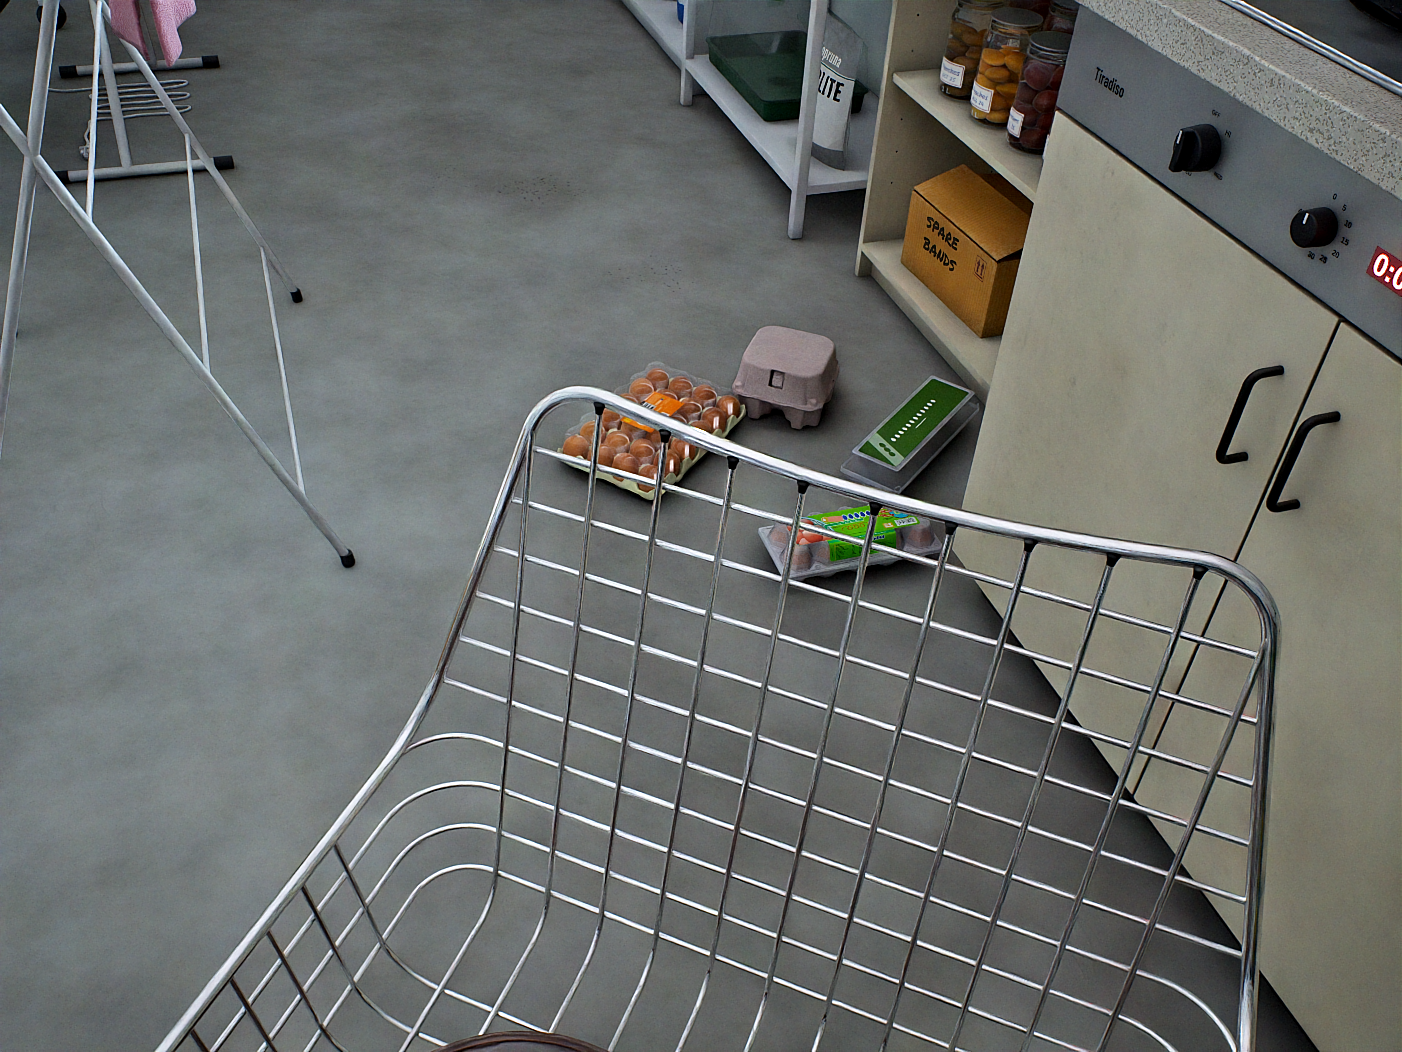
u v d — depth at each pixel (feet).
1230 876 4.309
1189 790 4.442
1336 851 3.803
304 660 5.590
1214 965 4.639
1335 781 3.756
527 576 6.069
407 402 7.119
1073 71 4.347
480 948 4.560
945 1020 4.428
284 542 6.177
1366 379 3.382
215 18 11.601
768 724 5.427
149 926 4.568
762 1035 4.356
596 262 8.440
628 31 11.822
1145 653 4.546
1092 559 4.760
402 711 5.391
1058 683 5.150
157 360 7.327
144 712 5.324
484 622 5.820
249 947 2.445
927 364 7.662
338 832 2.655
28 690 5.388
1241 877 4.253
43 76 4.294
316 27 11.540
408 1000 4.396
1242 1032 2.372
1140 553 2.140
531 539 6.275
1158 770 4.597
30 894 4.645
